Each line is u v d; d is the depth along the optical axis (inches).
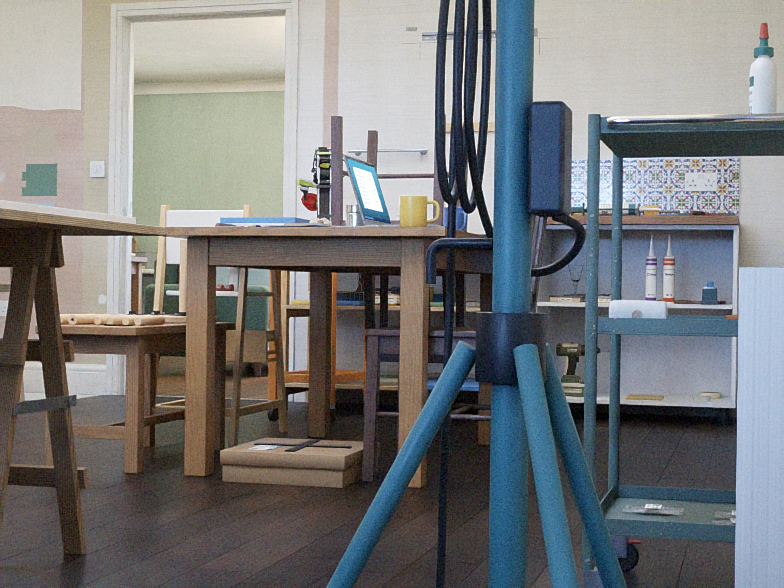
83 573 104.52
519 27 37.72
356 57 267.03
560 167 37.06
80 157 282.88
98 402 261.91
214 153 465.27
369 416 157.54
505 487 37.77
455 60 37.04
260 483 154.58
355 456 155.86
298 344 270.18
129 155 282.34
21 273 103.56
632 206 236.42
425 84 263.33
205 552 113.54
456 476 162.80
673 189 250.54
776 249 246.00
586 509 40.62
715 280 247.85
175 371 364.66
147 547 115.39
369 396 157.57
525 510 38.00
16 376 101.49
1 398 101.35
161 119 470.49
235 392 191.13
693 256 248.89
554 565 34.11
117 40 280.21
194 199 467.21
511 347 37.26
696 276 248.74
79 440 195.97
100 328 160.34
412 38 264.02
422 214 151.73
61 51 284.04
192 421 159.79
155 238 471.06
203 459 159.41
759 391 70.46
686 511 101.69
